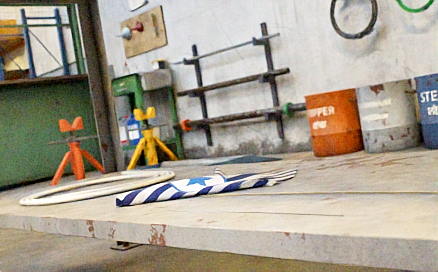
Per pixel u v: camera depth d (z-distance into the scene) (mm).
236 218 688
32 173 5383
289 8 4105
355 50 3748
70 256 1801
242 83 4433
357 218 577
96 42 1826
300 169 1081
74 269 1611
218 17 4658
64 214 983
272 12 4228
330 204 678
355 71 3771
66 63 6588
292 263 1319
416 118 3328
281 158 3900
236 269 1346
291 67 4169
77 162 4160
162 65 5154
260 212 696
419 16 3385
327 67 3933
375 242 497
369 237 501
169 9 5109
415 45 3431
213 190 932
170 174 1316
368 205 633
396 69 3548
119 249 1774
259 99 4450
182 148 5250
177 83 5171
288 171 1061
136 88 4953
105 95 1830
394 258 485
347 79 3827
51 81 5447
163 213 819
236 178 1012
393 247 484
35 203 1190
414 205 592
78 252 1845
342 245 524
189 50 4984
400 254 480
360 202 659
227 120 4588
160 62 5143
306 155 3891
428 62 3385
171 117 5307
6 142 5240
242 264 1382
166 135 5403
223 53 4675
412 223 517
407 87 3274
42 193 1372
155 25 5259
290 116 4126
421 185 700
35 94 5473
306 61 4060
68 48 6568
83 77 5580
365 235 505
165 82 5047
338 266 1235
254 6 4351
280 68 4125
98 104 1817
